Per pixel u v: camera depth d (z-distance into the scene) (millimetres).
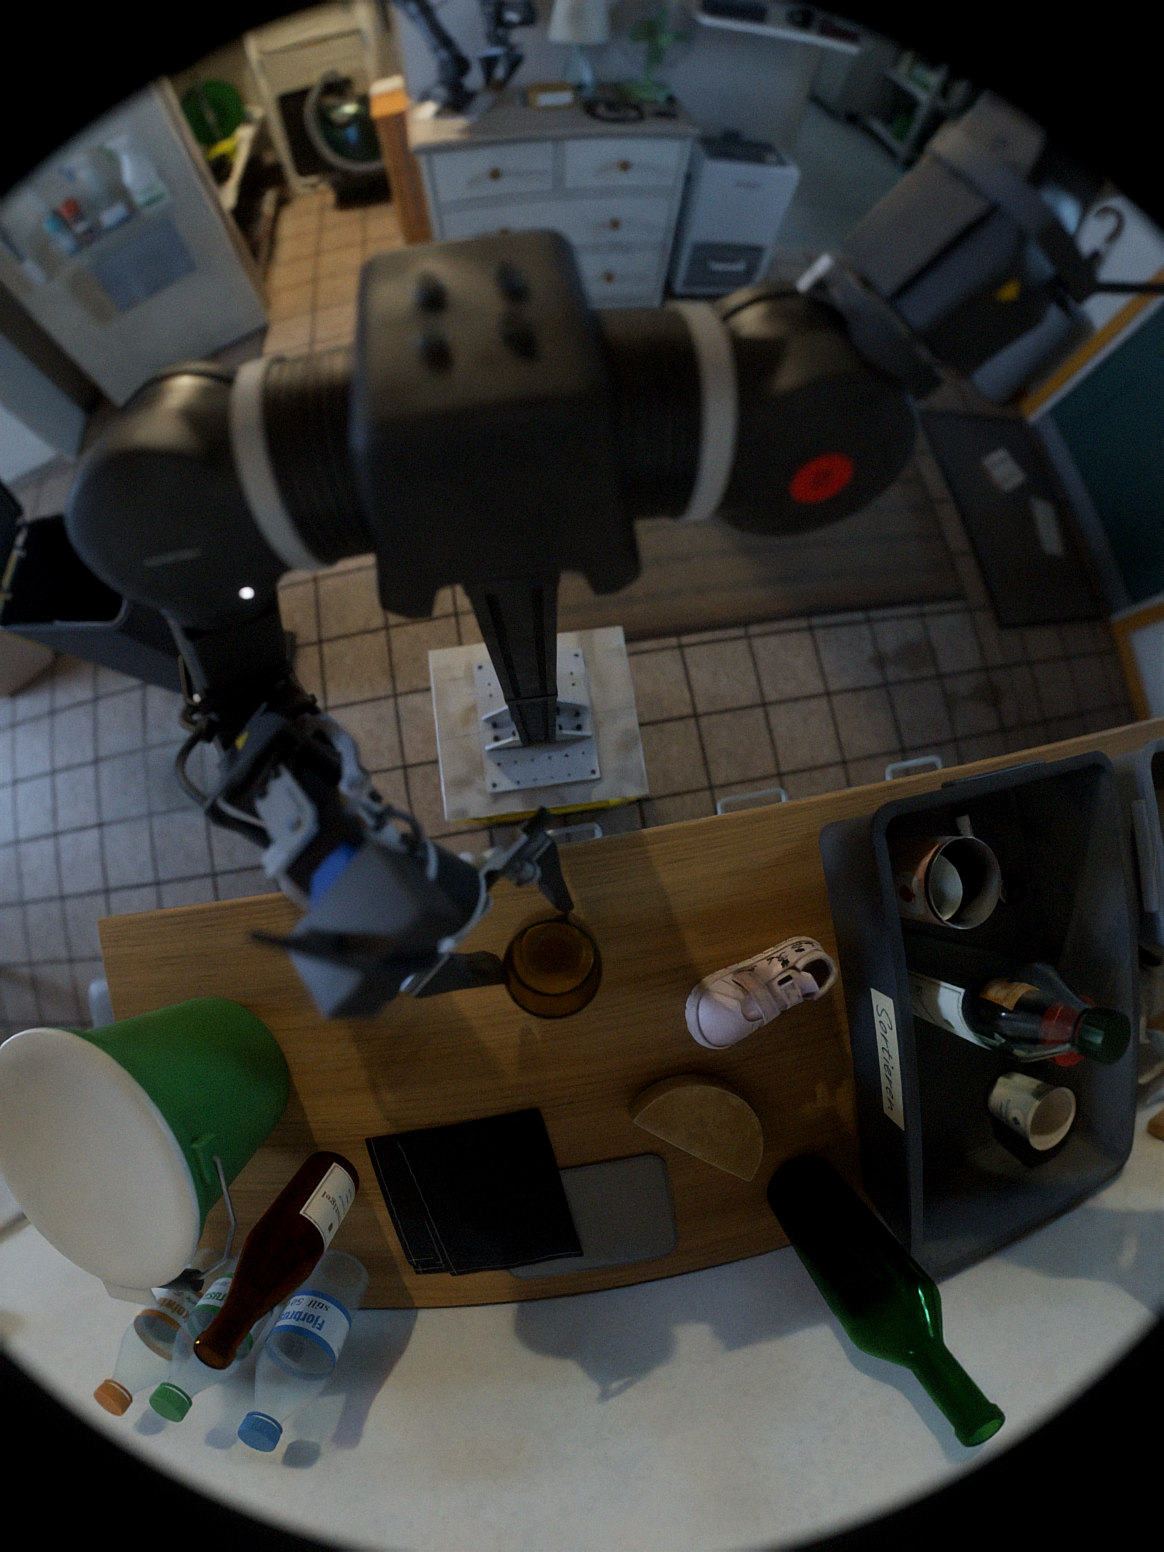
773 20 660
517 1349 360
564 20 684
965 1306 286
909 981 387
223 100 1041
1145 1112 394
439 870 302
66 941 1302
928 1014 373
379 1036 450
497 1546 164
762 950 465
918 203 125
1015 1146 416
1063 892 426
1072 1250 285
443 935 220
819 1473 187
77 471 1486
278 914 461
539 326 157
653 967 462
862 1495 157
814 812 480
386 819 288
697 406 187
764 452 202
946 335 151
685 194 1231
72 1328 308
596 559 257
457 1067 448
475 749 913
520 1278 419
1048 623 1467
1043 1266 286
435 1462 238
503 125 894
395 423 153
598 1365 333
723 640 1438
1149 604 1307
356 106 1232
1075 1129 392
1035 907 462
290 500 192
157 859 1339
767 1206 435
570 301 159
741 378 182
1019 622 1464
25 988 1277
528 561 250
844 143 1819
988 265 120
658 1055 452
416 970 208
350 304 1572
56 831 1340
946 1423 188
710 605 1442
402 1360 349
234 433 173
